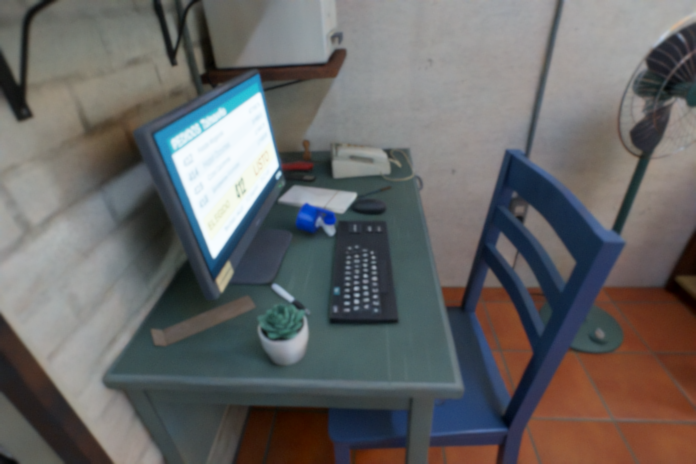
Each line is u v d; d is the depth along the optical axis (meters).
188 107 0.617
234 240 0.747
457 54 1.349
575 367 1.480
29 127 0.524
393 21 1.308
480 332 1.067
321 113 1.496
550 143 1.497
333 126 1.521
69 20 0.600
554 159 1.531
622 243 0.559
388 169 1.286
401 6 1.282
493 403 0.882
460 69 1.375
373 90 1.435
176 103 0.912
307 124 1.524
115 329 0.690
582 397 1.371
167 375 0.644
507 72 1.370
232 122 0.767
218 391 0.638
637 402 1.342
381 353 0.656
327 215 0.955
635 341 1.568
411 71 1.390
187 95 0.977
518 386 0.790
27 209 0.521
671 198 1.587
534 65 1.351
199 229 0.626
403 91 1.430
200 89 0.999
